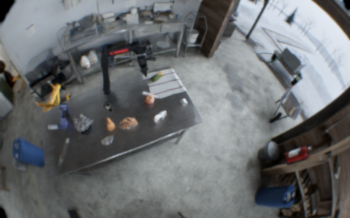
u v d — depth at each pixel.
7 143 0.877
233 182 1.700
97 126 0.909
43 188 1.001
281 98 2.101
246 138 2.076
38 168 1.118
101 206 1.233
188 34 2.343
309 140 1.205
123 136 0.920
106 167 1.508
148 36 2.525
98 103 0.996
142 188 1.485
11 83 1.321
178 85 1.213
